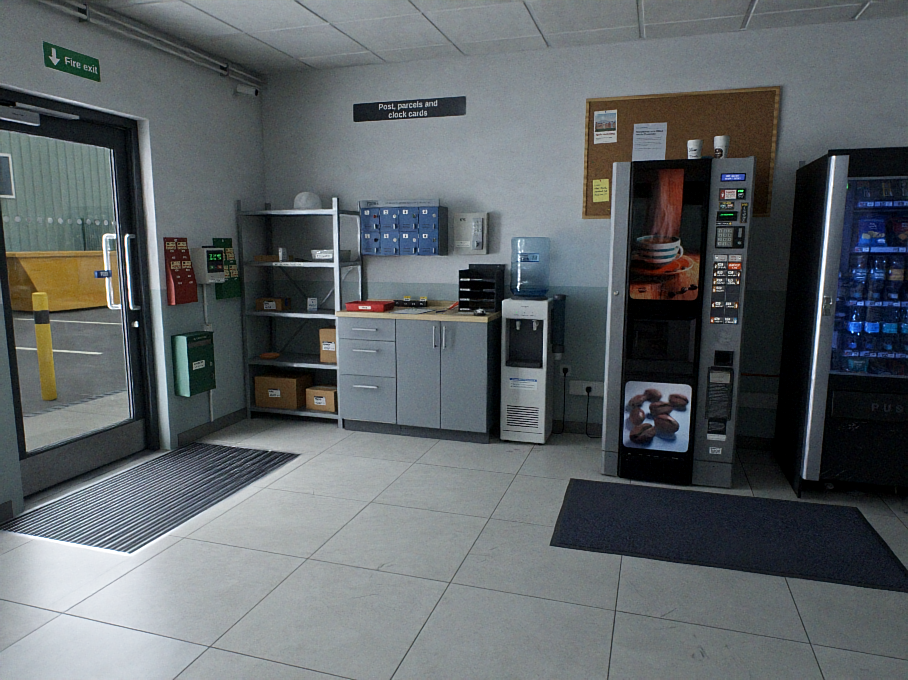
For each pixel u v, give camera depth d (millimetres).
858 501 3476
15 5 3148
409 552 2892
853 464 3320
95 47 3600
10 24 3129
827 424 3330
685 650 2198
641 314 3608
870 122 3884
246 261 4933
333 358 4873
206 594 2543
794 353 3754
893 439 3247
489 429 4457
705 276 3505
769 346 4236
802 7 3625
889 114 3849
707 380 3575
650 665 2119
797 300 3746
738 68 4057
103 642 2236
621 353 3703
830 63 3903
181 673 2076
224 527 3144
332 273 5138
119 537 3039
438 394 4442
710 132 4144
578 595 2541
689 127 4177
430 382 4448
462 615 2402
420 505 3413
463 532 3095
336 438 4586
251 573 2706
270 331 5336
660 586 2609
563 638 2263
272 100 5078
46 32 3312
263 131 5142
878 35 3809
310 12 3717
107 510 3342
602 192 4401
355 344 4582
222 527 3143
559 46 4342
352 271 5081
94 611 2424
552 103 4432
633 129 4283
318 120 4983
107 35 3674
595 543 2967
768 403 4247
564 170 4473
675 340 3619
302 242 5179
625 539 3007
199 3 3580
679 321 3586
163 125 4119
